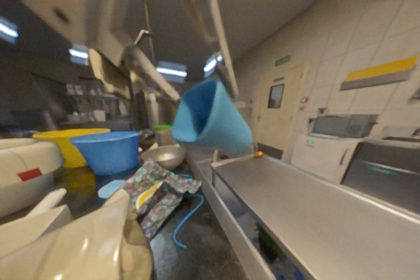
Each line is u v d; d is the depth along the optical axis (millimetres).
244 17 2005
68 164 620
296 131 2180
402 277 254
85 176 547
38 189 403
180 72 4607
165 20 2091
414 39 1230
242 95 3441
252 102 3051
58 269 140
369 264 265
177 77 5392
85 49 95
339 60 1616
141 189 428
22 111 3150
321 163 1462
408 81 1255
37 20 2388
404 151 987
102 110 2936
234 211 1253
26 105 3706
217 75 4692
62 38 2840
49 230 252
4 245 268
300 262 245
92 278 141
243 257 240
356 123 1312
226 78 96
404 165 996
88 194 430
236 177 565
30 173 357
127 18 2097
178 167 632
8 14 2361
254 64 2904
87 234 166
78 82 4321
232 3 1767
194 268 230
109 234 170
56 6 76
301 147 1642
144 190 435
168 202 385
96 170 540
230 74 90
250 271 222
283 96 2327
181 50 3040
